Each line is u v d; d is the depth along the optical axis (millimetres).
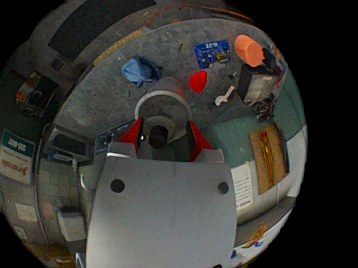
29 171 509
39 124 766
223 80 248
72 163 1037
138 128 85
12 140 342
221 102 314
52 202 681
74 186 1056
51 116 945
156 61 215
